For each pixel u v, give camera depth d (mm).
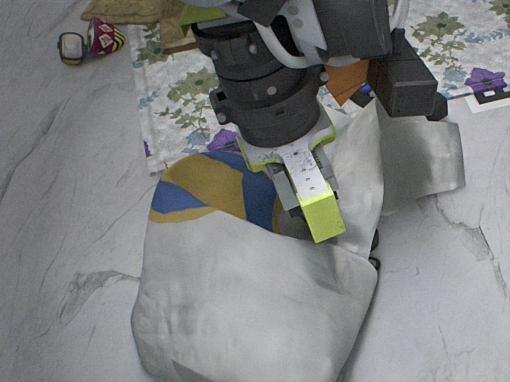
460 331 779
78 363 781
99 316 808
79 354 786
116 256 847
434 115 902
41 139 946
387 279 814
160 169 902
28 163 927
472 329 780
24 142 946
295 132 690
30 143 944
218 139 920
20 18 1079
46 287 831
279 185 700
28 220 880
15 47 1045
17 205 893
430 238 838
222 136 923
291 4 600
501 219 846
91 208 884
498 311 789
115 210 880
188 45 1001
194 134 927
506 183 871
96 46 997
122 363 779
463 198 863
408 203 863
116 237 860
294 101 669
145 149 919
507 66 959
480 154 894
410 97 660
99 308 813
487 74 953
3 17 1084
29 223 878
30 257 853
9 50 1043
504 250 825
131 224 868
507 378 751
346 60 673
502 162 886
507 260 819
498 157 890
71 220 876
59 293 826
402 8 660
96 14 1061
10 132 957
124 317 806
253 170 711
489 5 1021
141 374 771
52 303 820
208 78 976
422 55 976
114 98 975
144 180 900
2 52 1042
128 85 986
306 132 695
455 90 941
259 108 664
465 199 862
